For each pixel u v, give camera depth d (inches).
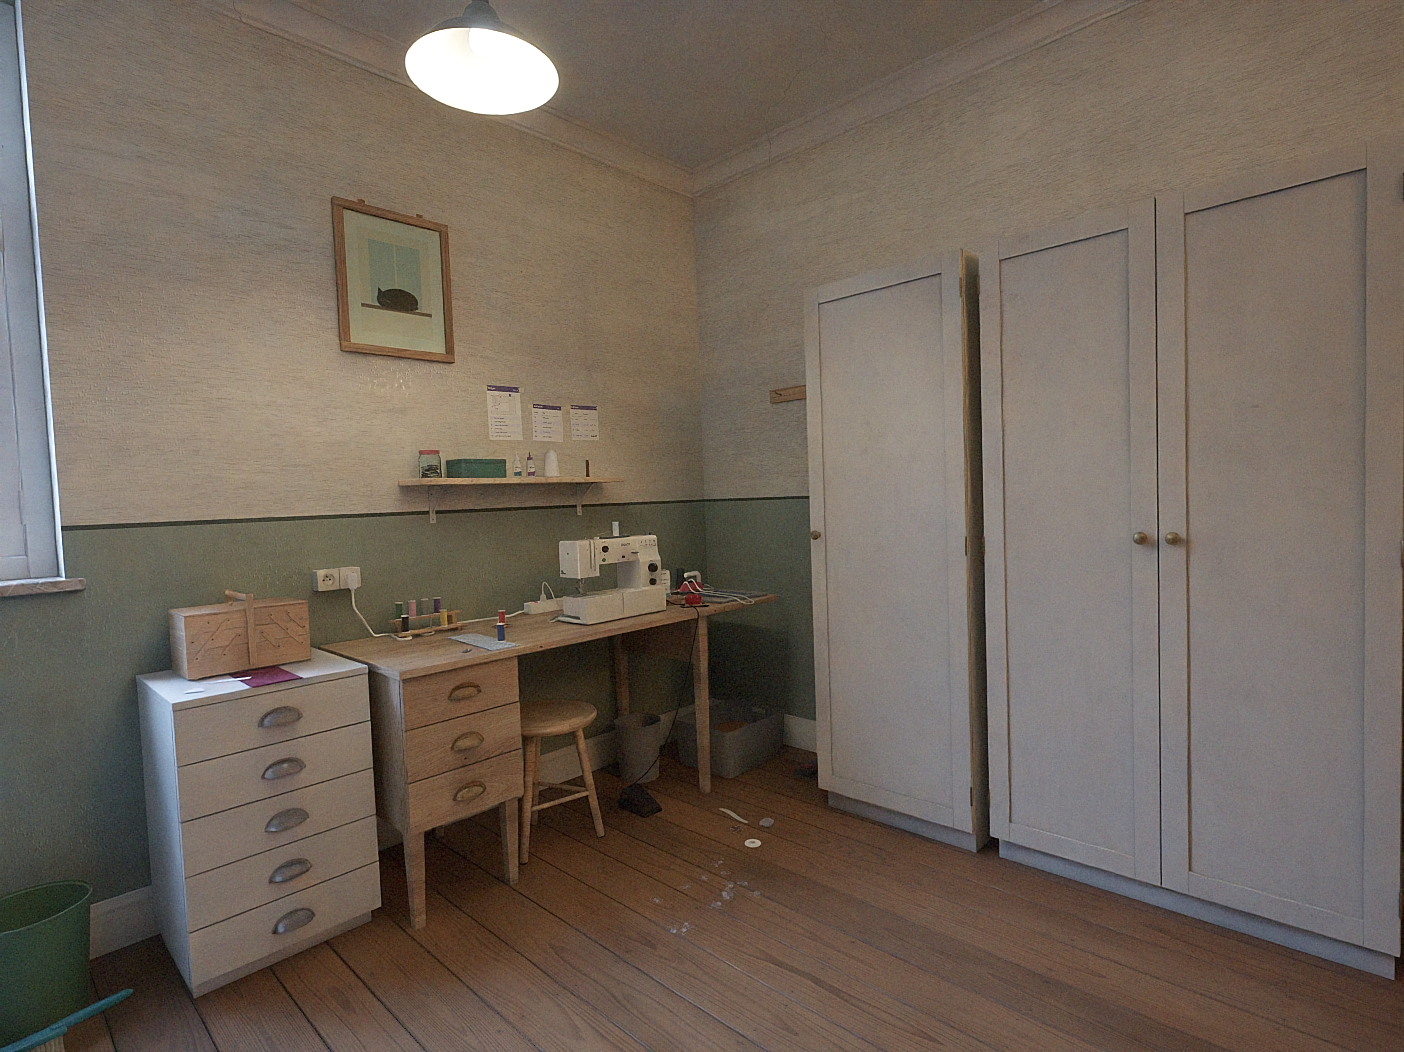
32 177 73.80
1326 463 65.54
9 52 75.75
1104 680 79.26
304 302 91.31
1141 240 74.18
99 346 76.84
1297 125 79.56
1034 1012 63.33
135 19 78.93
